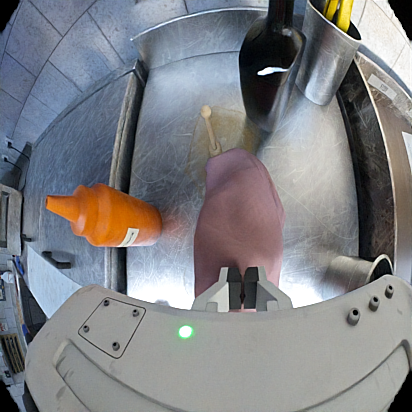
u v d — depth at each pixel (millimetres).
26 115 302
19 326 546
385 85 128
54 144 368
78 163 303
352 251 195
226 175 236
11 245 343
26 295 809
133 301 68
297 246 226
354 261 143
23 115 289
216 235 150
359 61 143
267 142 256
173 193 281
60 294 336
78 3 115
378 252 148
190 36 264
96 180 276
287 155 246
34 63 158
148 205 250
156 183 291
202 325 54
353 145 227
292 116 251
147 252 279
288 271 224
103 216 146
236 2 193
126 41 260
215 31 251
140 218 210
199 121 288
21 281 775
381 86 142
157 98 320
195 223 266
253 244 156
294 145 245
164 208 282
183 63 320
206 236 154
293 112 251
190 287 255
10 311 475
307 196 231
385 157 126
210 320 56
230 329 51
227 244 127
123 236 180
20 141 416
